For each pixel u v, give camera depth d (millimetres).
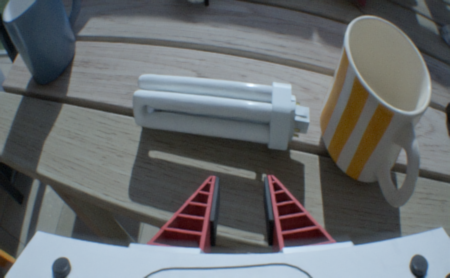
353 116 193
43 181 264
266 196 126
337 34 320
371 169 209
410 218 216
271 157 252
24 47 253
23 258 63
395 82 223
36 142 270
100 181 248
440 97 276
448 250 56
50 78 300
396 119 164
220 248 506
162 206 236
